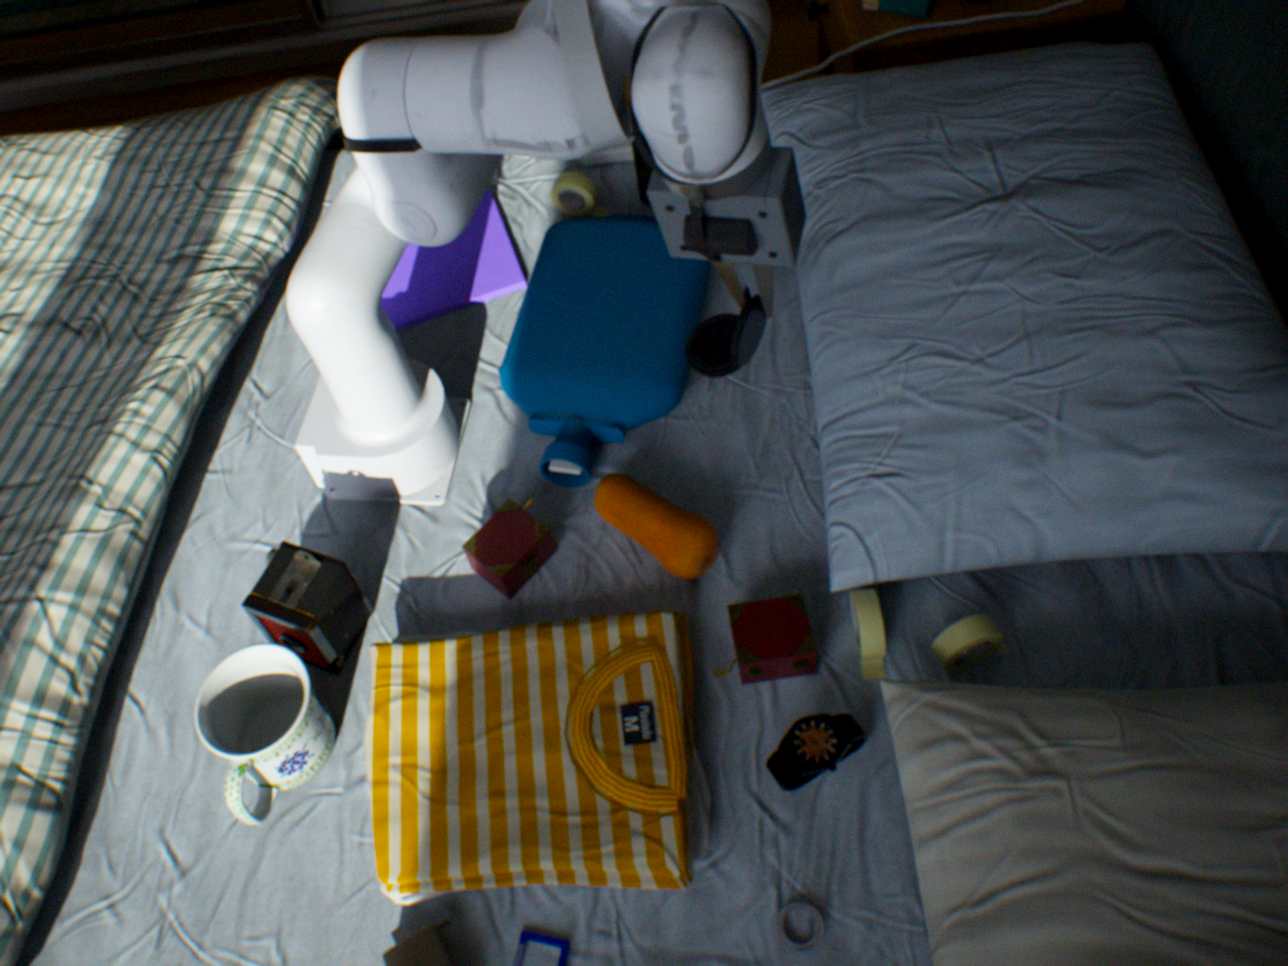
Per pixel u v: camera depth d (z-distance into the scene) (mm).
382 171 864
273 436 1290
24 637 1054
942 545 999
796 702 1008
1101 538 989
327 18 2640
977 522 991
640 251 1303
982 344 1057
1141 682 972
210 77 2720
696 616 1073
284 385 1335
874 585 1064
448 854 936
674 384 1194
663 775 947
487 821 949
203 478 1268
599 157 1471
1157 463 981
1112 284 1071
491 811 952
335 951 942
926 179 1191
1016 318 1063
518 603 1110
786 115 1356
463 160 890
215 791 1042
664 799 934
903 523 1005
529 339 1250
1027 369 1036
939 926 815
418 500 1198
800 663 1001
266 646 1016
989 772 853
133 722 1097
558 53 765
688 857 911
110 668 1104
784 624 1009
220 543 1210
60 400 1282
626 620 1037
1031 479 992
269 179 1456
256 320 1409
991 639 974
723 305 1304
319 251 1046
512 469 1210
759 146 775
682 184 767
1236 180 1250
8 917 947
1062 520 985
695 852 930
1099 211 1124
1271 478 967
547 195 1466
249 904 976
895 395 1057
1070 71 1287
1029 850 807
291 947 949
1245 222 1244
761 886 921
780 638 1002
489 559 1096
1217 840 777
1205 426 987
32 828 989
